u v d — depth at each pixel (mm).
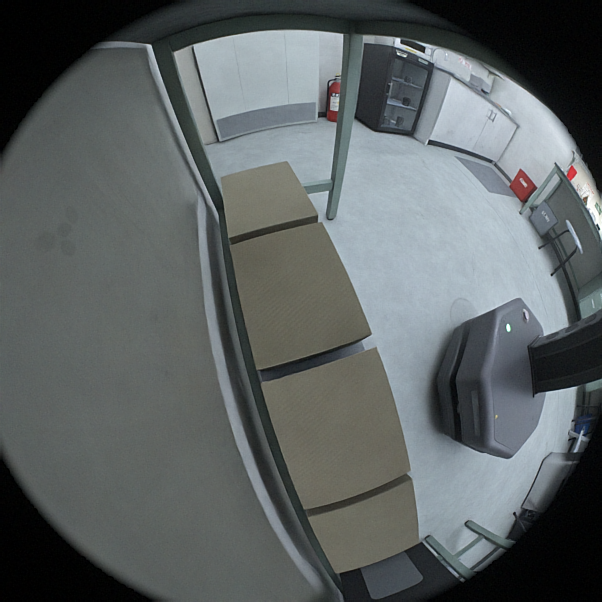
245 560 88
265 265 352
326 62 689
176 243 275
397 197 827
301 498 218
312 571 169
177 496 95
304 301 326
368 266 697
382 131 1139
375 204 807
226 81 656
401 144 1061
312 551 267
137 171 166
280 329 313
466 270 683
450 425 416
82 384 69
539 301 602
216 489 151
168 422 142
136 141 151
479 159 1166
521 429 228
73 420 51
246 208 403
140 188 176
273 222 385
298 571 136
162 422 134
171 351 195
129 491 58
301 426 262
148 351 154
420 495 395
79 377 69
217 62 491
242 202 411
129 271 150
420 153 1028
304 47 496
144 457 92
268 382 286
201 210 459
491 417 272
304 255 355
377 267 695
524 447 332
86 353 81
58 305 64
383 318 631
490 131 717
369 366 287
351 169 906
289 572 117
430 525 313
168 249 244
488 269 683
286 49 502
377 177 883
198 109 807
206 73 545
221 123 956
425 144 1086
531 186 703
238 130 1060
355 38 120
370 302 651
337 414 266
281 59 581
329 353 394
